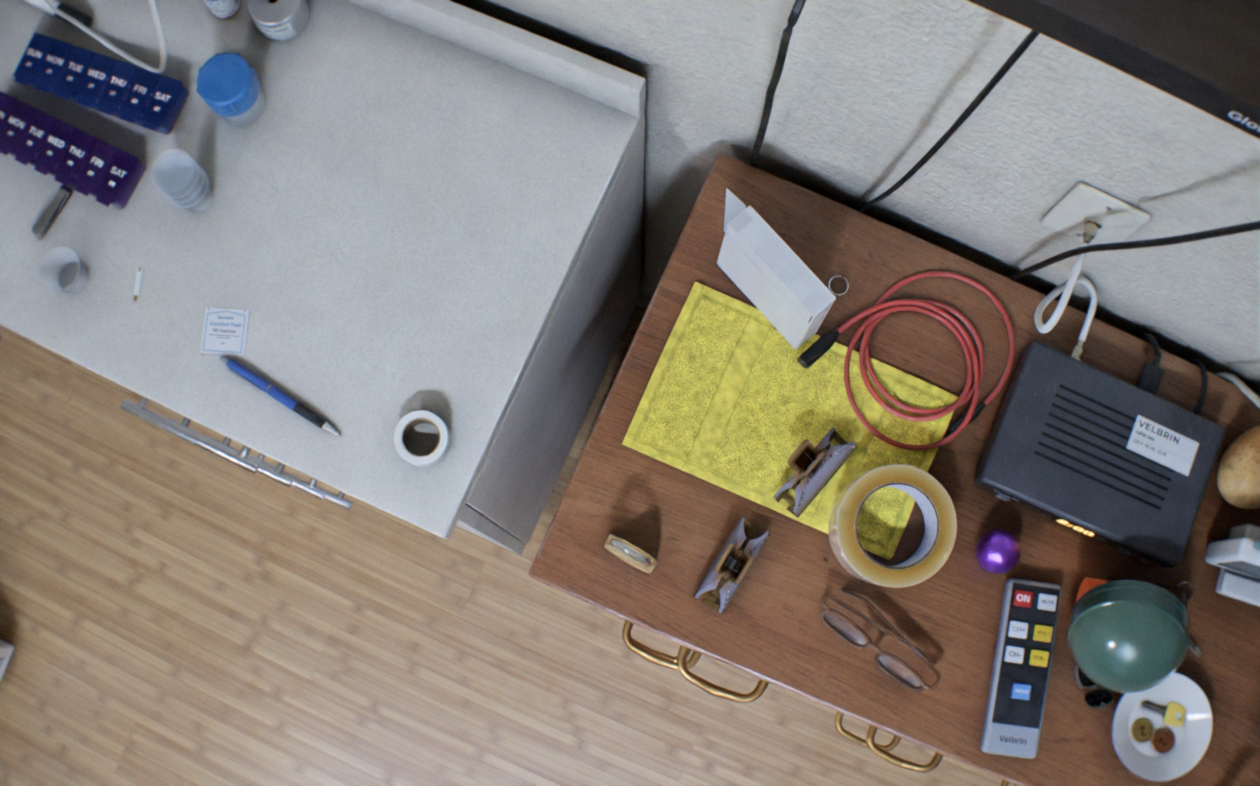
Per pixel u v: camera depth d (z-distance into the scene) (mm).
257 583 2128
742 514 1301
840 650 1282
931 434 1313
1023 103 1023
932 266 1345
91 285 1286
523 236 1301
